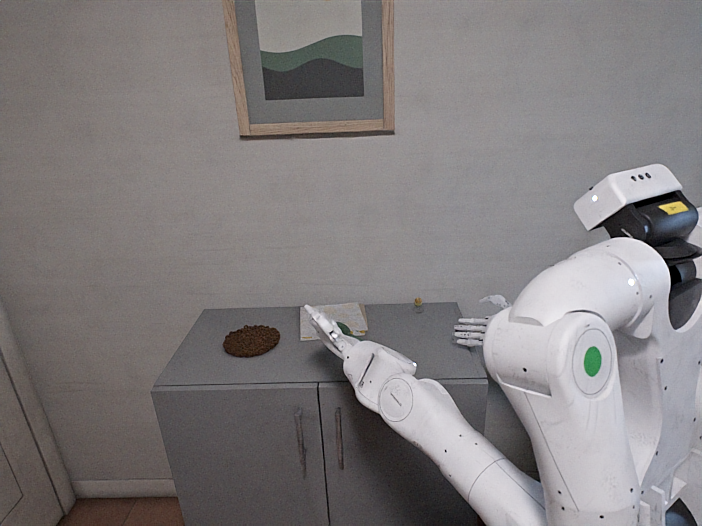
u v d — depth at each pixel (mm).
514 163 1273
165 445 1138
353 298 1439
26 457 1526
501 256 1379
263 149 1267
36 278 1427
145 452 1694
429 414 665
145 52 1177
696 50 1159
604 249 527
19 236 1374
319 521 1233
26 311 1472
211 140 1259
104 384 1578
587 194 600
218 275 1415
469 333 1151
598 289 475
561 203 1314
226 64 1185
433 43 1160
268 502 1208
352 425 1106
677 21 1134
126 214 1343
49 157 1283
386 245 1370
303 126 1217
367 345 816
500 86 1197
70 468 1729
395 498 1197
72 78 1203
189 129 1249
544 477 475
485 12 1132
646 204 603
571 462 444
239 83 1178
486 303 1440
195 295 1442
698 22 1135
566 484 450
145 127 1248
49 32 1162
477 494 586
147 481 1733
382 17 1117
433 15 1136
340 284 1421
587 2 1121
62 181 1308
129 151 1273
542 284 488
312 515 1224
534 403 462
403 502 1202
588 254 526
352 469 1160
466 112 1223
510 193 1305
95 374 1563
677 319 581
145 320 1479
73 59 1185
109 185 1311
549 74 1184
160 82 1204
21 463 1504
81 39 1167
